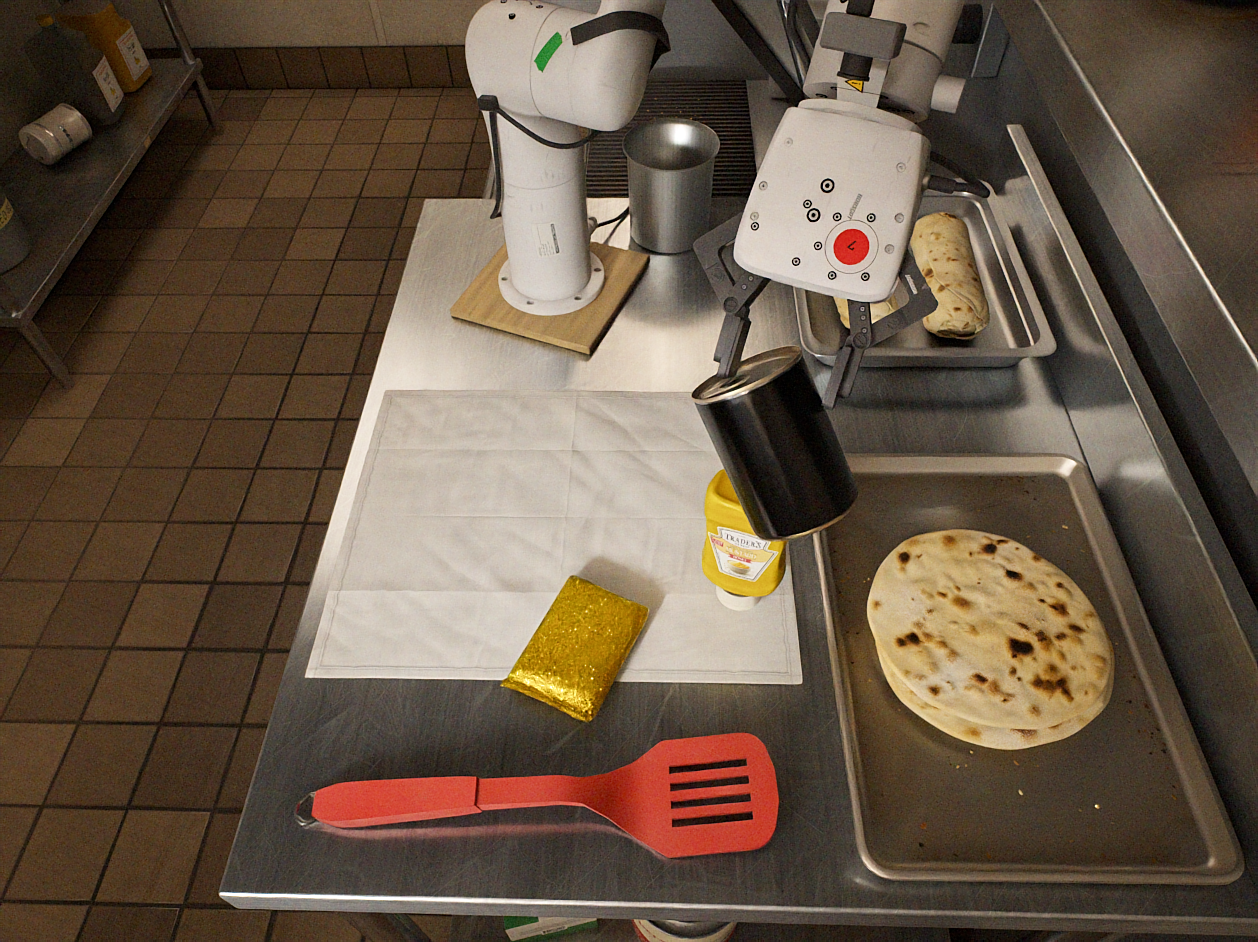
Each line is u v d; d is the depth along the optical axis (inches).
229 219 106.09
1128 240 14.87
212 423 84.85
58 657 69.25
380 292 96.71
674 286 41.07
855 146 19.78
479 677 28.69
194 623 70.89
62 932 56.72
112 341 92.64
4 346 92.56
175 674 68.09
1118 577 30.02
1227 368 12.27
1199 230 13.50
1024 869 24.47
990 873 23.95
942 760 26.60
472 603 30.46
